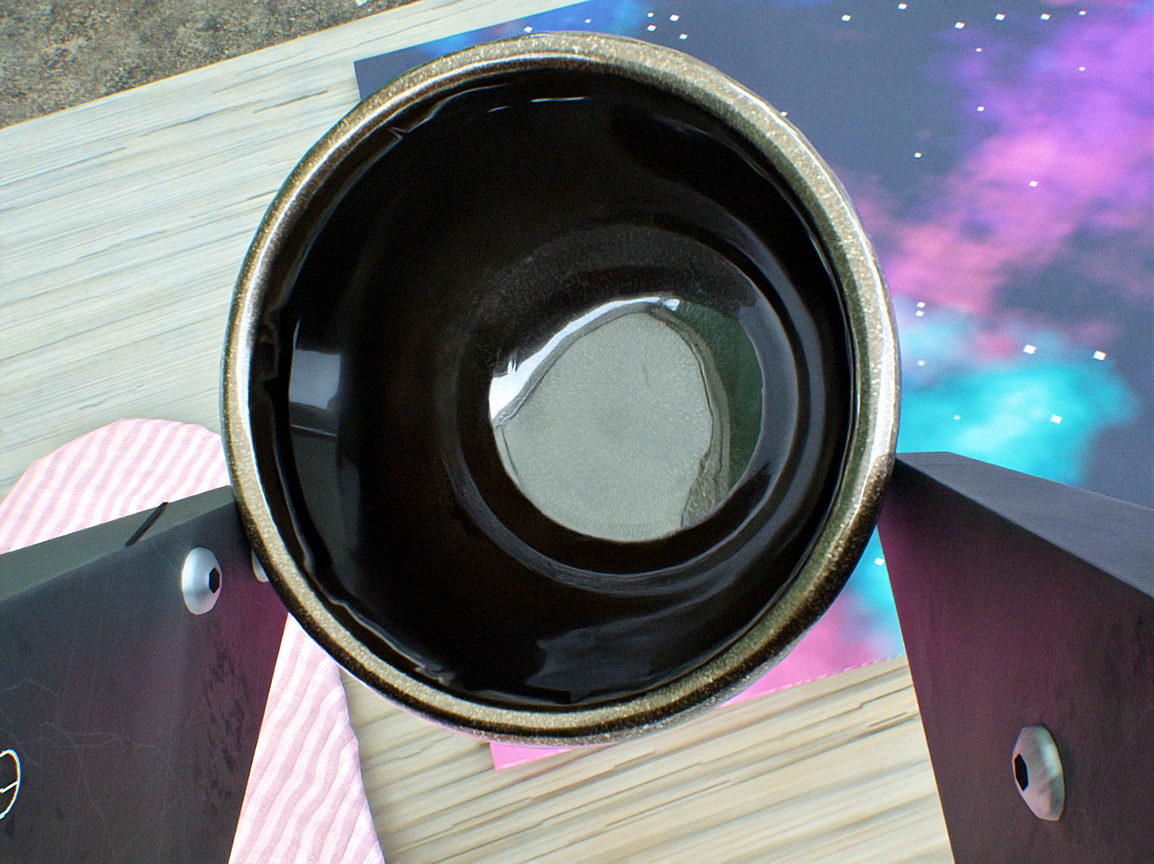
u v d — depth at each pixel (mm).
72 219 265
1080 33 254
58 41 1521
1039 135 238
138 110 284
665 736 181
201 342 239
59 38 1525
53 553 77
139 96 287
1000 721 72
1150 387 202
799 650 183
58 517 213
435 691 92
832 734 178
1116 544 60
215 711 91
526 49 88
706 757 178
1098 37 253
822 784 174
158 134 278
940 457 99
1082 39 253
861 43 261
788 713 181
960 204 231
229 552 95
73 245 260
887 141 243
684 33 270
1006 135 240
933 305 218
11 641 63
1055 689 62
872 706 180
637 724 85
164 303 247
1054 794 61
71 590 69
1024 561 66
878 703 180
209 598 88
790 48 263
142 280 251
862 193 236
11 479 225
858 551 81
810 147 82
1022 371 207
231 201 262
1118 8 257
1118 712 53
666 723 85
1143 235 221
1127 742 52
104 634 73
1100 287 215
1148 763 50
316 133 271
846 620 185
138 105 285
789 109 252
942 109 246
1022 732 65
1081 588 57
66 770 68
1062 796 61
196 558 87
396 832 178
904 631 100
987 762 76
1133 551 58
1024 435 200
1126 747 53
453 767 182
